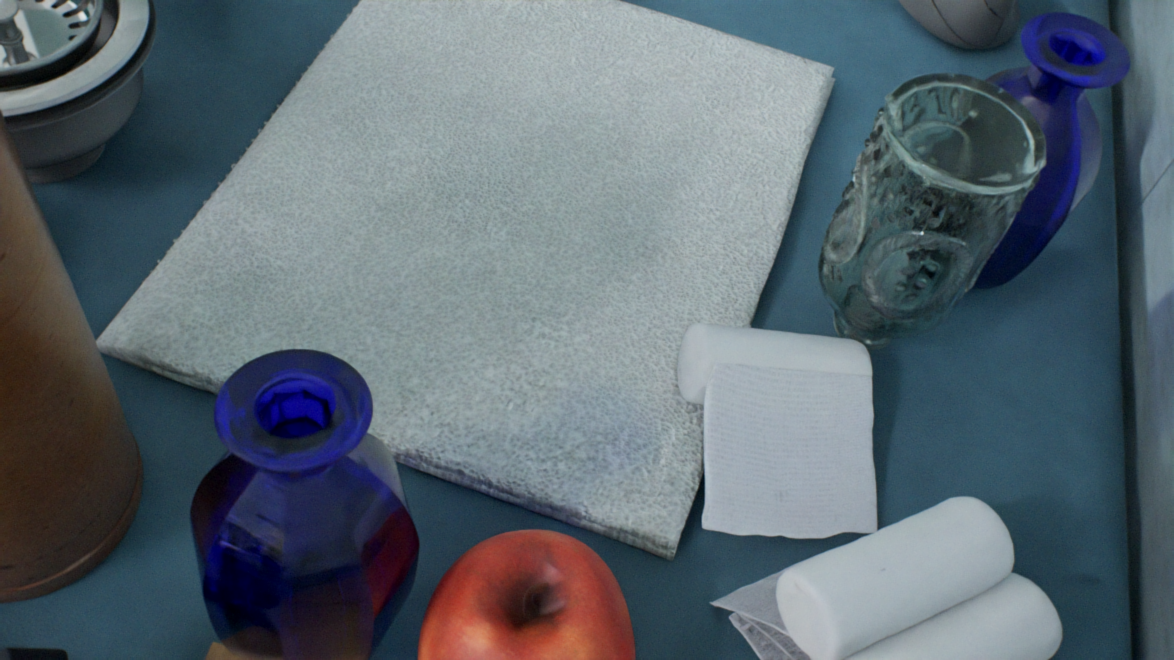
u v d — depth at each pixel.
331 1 0.612
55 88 0.451
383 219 0.517
